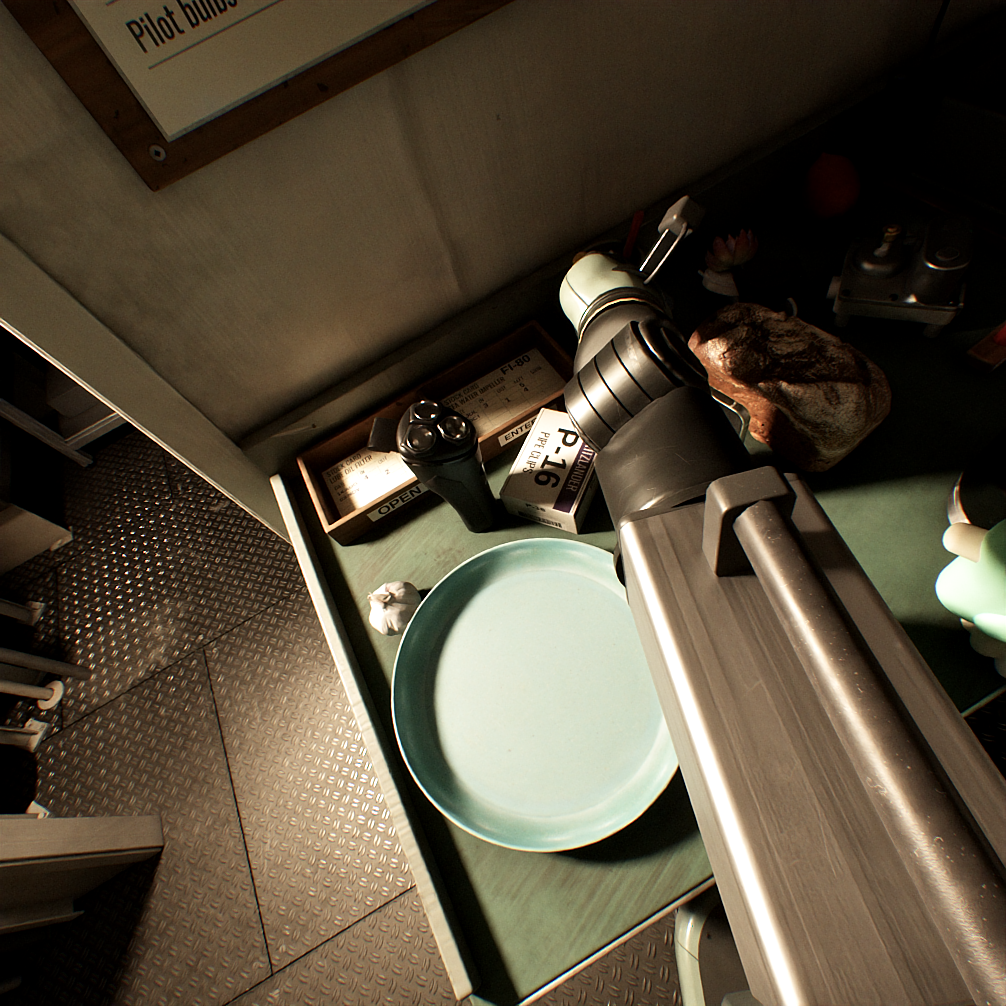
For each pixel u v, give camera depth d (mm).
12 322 397
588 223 586
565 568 483
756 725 146
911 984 110
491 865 392
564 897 372
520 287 585
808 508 183
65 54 309
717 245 564
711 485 155
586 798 393
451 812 391
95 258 399
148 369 469
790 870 126
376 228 482
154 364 477
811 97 602
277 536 1767
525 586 485
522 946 364
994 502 378
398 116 425
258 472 613
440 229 512
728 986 808
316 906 1219
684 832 375
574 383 284
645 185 584
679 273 639
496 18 408
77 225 380
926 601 409
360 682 467
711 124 566
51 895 1254
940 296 481
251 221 431
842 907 120
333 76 374
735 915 149
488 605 485
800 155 624
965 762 130
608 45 460
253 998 1161
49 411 2398
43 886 1194
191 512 1910
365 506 534
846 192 568
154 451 2119
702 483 196
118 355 449
